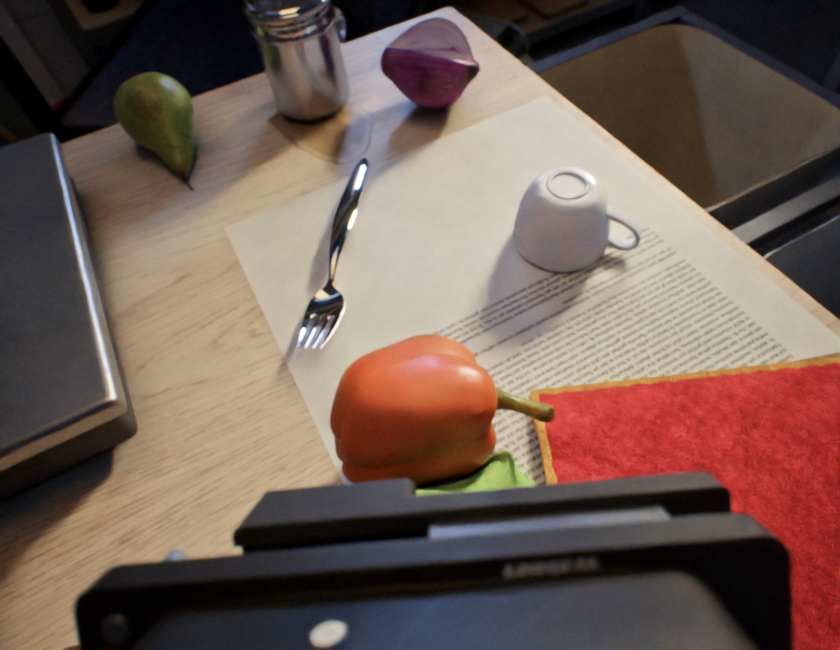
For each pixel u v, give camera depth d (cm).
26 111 88.5
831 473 28.8
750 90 67.4
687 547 8.1
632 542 8.2
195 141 49.8
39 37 169.0
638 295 36.8
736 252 38.2
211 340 37.3
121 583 8.6
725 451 29.8
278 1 43.1
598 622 7.1
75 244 34.9
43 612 28.5
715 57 69.8
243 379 35.4
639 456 30.0
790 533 27.3
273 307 38.5
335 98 48.8
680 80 75.3
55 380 29.1
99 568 29.5
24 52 168.5
